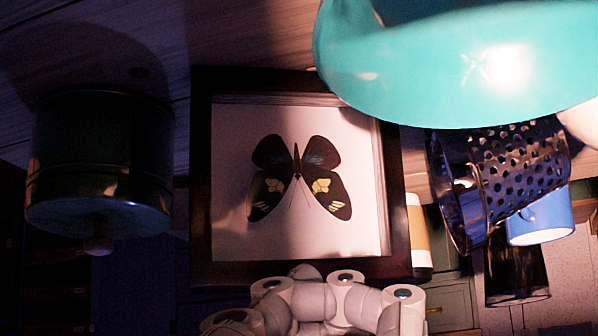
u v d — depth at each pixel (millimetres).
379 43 323
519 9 333
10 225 3031
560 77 333
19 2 308
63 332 2612
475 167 470
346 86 299
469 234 480
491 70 348
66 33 346
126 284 2568
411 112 338
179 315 2456
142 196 413
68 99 404
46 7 317
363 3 304
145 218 444
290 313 209
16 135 475
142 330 2490
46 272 2953
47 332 2636
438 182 584
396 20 326
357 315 207
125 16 339
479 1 332
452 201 582
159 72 408
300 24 372
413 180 708
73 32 346
